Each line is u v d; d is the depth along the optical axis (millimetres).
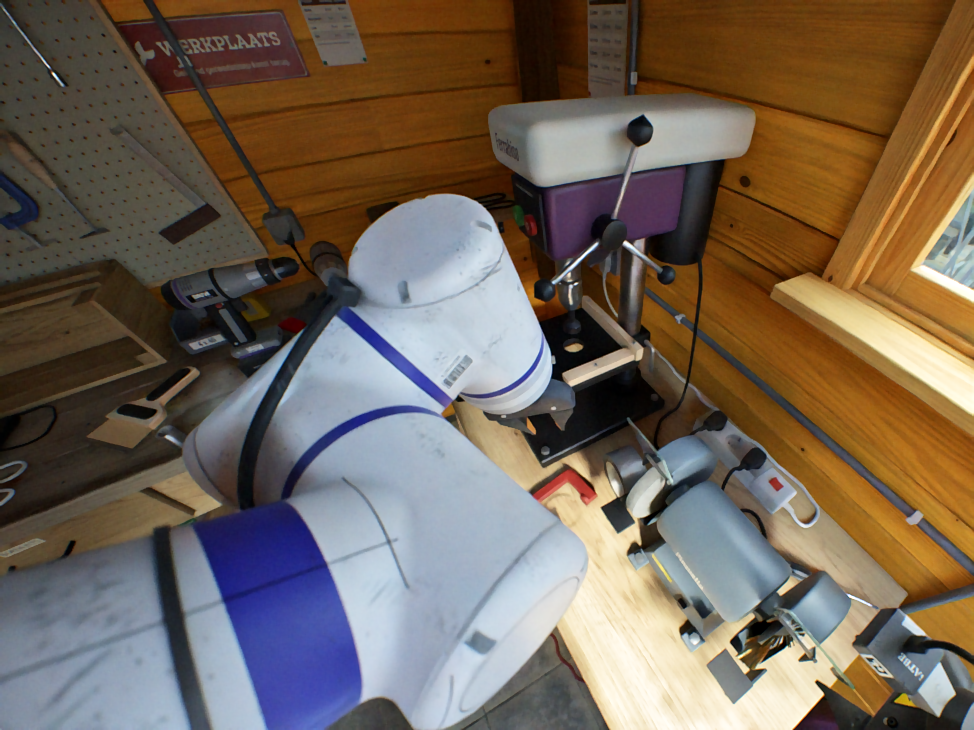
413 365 206
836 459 610
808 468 676
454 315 208
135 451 622
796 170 464
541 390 339
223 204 803
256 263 625
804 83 407
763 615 426
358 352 191
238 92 709
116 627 70
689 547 463
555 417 446
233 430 171
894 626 239
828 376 559
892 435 503
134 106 624
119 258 751
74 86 564
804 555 617
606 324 680
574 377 592
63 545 598
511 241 1334
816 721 762
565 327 622
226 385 743
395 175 990
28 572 73
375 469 147
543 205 413
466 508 141
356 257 203
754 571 419
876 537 596
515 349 268
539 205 409
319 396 173
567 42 739
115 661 67
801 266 521
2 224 592
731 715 469
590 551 618
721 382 802
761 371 682
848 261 449
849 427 568
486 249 202
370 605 110
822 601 370
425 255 196
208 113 703
